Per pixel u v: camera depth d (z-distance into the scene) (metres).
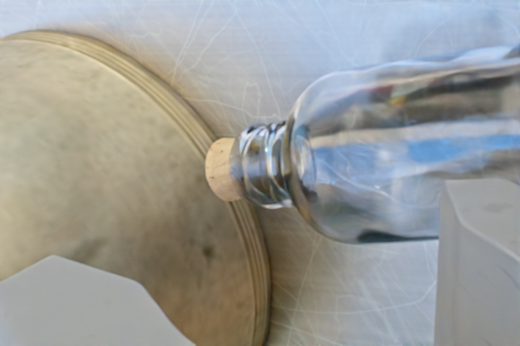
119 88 0.388
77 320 0.246
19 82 0.384
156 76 0.396
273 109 0.379
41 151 0.366
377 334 0.390
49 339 0.241
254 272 0.396
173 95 0.393
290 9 0.363
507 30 0.333
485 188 0.286
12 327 0.248
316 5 0.359
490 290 0.264
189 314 0.378
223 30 0.378
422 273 0.374
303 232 0.390
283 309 0.406
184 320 0.377
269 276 0.402
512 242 0.259
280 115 0.379
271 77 0.375
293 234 0.393
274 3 0.365
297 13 0.363
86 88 0.385
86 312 0.248
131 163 0.374
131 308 0.246
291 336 0.408
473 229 0.265
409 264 0.375
